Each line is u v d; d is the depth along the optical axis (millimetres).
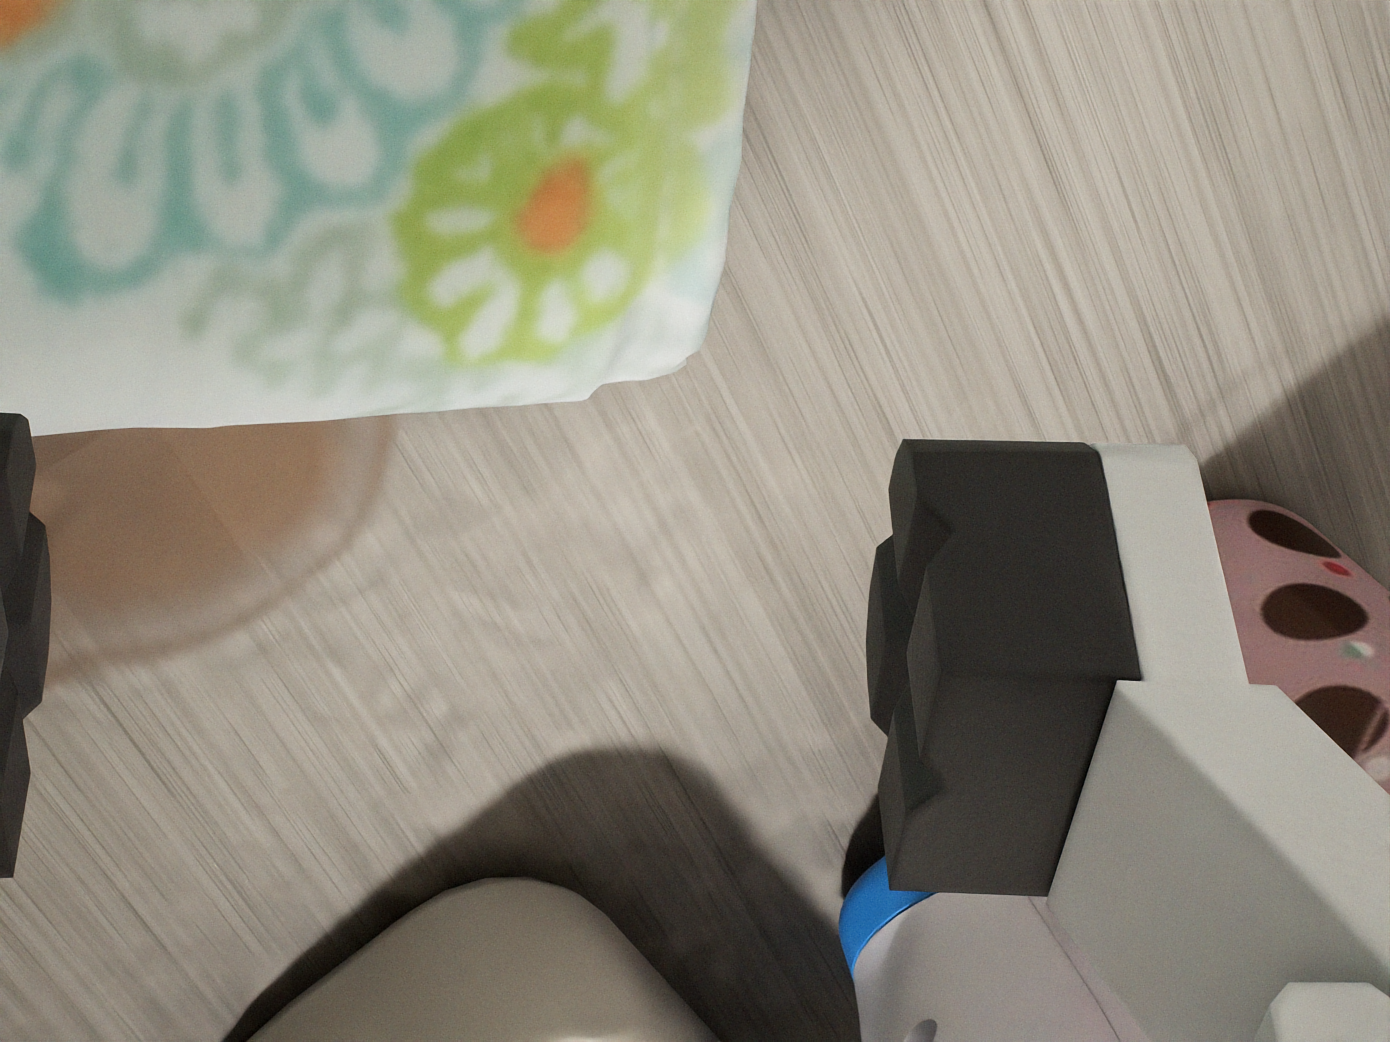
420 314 208
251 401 209
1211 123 280
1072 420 292
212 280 201
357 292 205
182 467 254
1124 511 130
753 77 258
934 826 132
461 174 202
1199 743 121
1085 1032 271
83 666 260
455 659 277
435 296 207
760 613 288
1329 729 267
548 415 267
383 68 197
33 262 196
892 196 270
